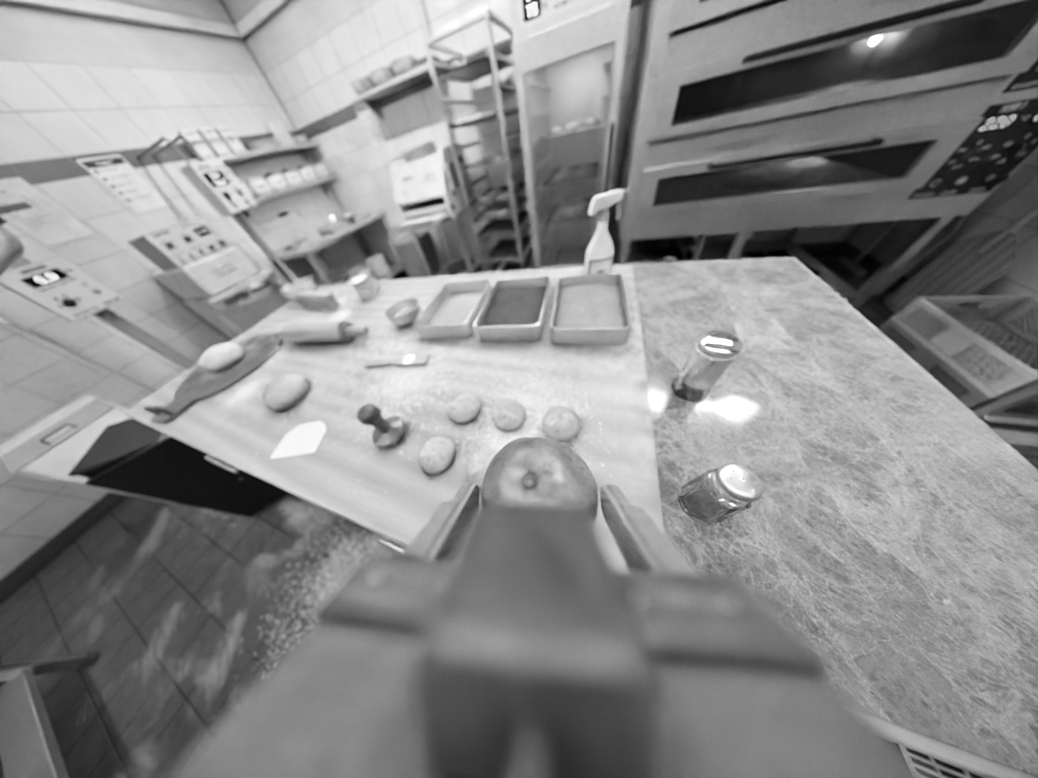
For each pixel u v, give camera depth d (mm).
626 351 501
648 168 1238
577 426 384
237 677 904
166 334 1816
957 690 175
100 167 1479
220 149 1890
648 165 1230
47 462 1034
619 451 364
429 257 2930
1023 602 195
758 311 502
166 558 1305
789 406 354
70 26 1334
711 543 268
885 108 891
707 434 352
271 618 1020
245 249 2206
